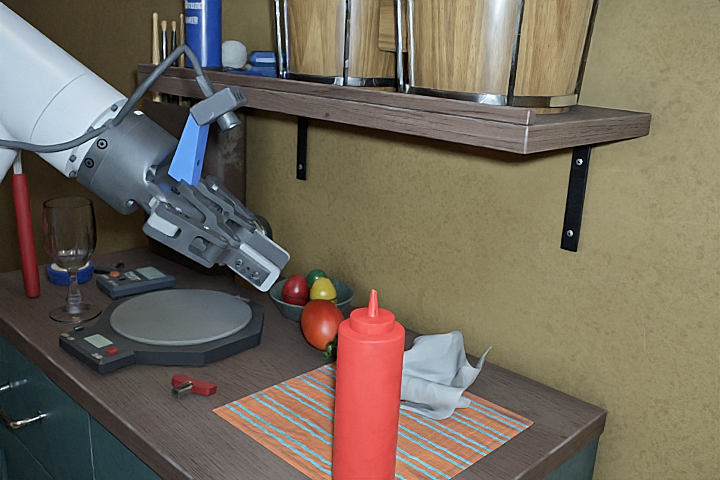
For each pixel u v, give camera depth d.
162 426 0.708
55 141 0.523
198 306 0.951
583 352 0.793
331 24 0.737
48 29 1.660
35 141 0.529
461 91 0.620
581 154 0.748
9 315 0.953
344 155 1.014
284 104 0.724
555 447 0.704
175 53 0.523
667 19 0.666
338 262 1.062
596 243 0.760
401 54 0.675
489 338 0.885
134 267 1.168
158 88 0.894
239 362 0.854
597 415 0.768
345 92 0.659
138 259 1.209
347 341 0.561
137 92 0.514
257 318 0.936
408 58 0.675
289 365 0.853
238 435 0.700
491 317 0.877
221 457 0.662
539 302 0.824
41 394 0.905
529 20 0.589
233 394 0.778
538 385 0.831
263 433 0.704
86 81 0.533
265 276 0.544
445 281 0.920
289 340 0.922
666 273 0.710
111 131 0.525
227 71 0.853
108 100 0.534
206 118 0.530
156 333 0.861
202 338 0.854
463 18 0.598
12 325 0.923
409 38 0.661
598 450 0.800
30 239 0.991
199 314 0.925
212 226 0.540
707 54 0.646
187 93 0.849
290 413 0.743
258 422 0.723
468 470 0.660
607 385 0.778
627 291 0.744
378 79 0.761
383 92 0.626
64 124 0.518
